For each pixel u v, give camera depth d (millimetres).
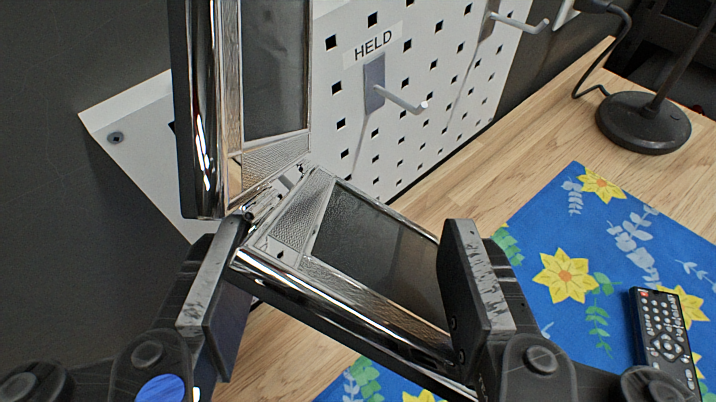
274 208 113
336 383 442
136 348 65
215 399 441
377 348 85
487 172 602
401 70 326
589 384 69
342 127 323
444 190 566
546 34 532
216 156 75
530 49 528
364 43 275
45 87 181
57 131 196
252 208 96
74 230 238
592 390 68
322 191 168
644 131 600
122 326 326
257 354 467
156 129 210
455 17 330
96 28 179
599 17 633
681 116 614
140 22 190
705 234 521
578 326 462
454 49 361
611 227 534
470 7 370
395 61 313
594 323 463
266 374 453
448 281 99
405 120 384
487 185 588
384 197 468
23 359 276
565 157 610
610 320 464
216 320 76
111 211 247
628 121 613
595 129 639
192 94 72
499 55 432
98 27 180
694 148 604
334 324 83
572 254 515
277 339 476
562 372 65
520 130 630
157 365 64
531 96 607
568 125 648
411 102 370
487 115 523
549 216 550
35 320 262
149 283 314
